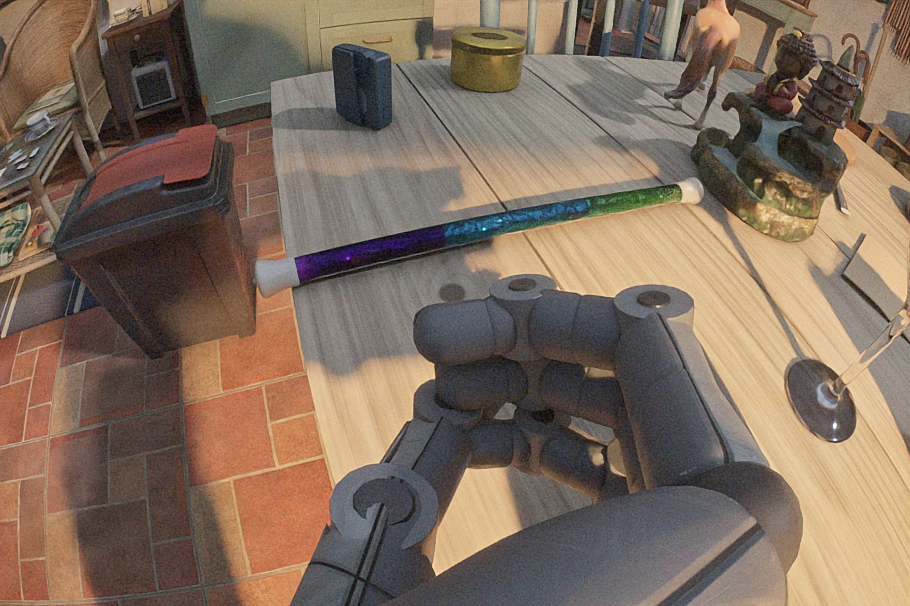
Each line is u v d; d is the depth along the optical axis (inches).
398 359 8.53
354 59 12.39
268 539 31.17
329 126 14.15
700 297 10.36
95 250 27.73
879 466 7.42
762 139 12.32
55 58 52.81
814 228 12.60
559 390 4.20
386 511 3.23
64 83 52.80
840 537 6.41
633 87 19.22
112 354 39.93
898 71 59.66
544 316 3.71
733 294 10.57
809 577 5.95
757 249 11.97
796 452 7.71
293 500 33.69
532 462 4.62
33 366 36.77
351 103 13.57
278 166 12.45
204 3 53.21
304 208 11.21
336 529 3.09
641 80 20.17
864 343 9.91
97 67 53.66
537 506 6.91
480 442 4.43
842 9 65.91
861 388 8.87
